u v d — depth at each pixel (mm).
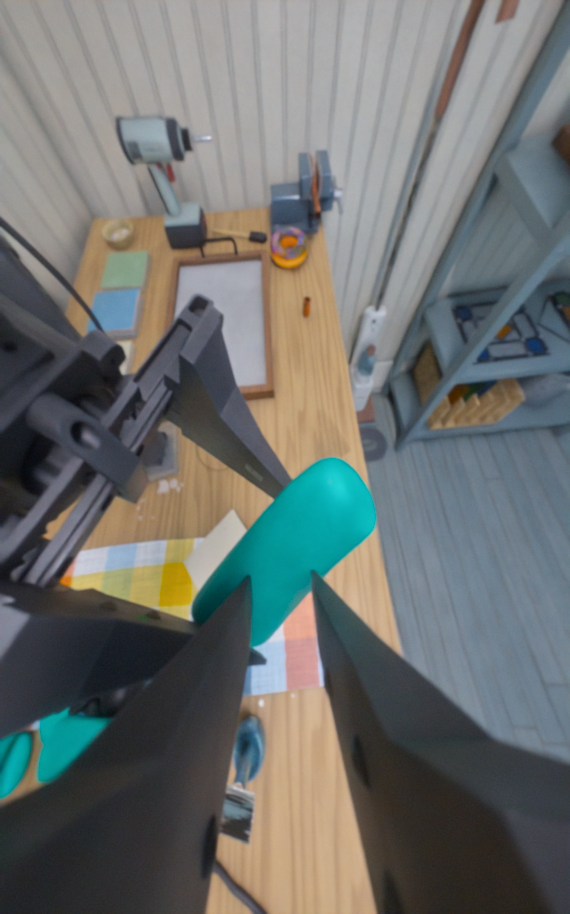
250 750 306
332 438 488
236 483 462
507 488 1322
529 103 660
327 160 637
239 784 252
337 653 63
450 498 1312
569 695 1046
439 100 606
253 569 101
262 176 743
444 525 1266
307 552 100
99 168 715
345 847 309
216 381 103
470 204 817
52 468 85
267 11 559
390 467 1379
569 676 1064
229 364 109
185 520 442
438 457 1390
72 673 67
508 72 662
